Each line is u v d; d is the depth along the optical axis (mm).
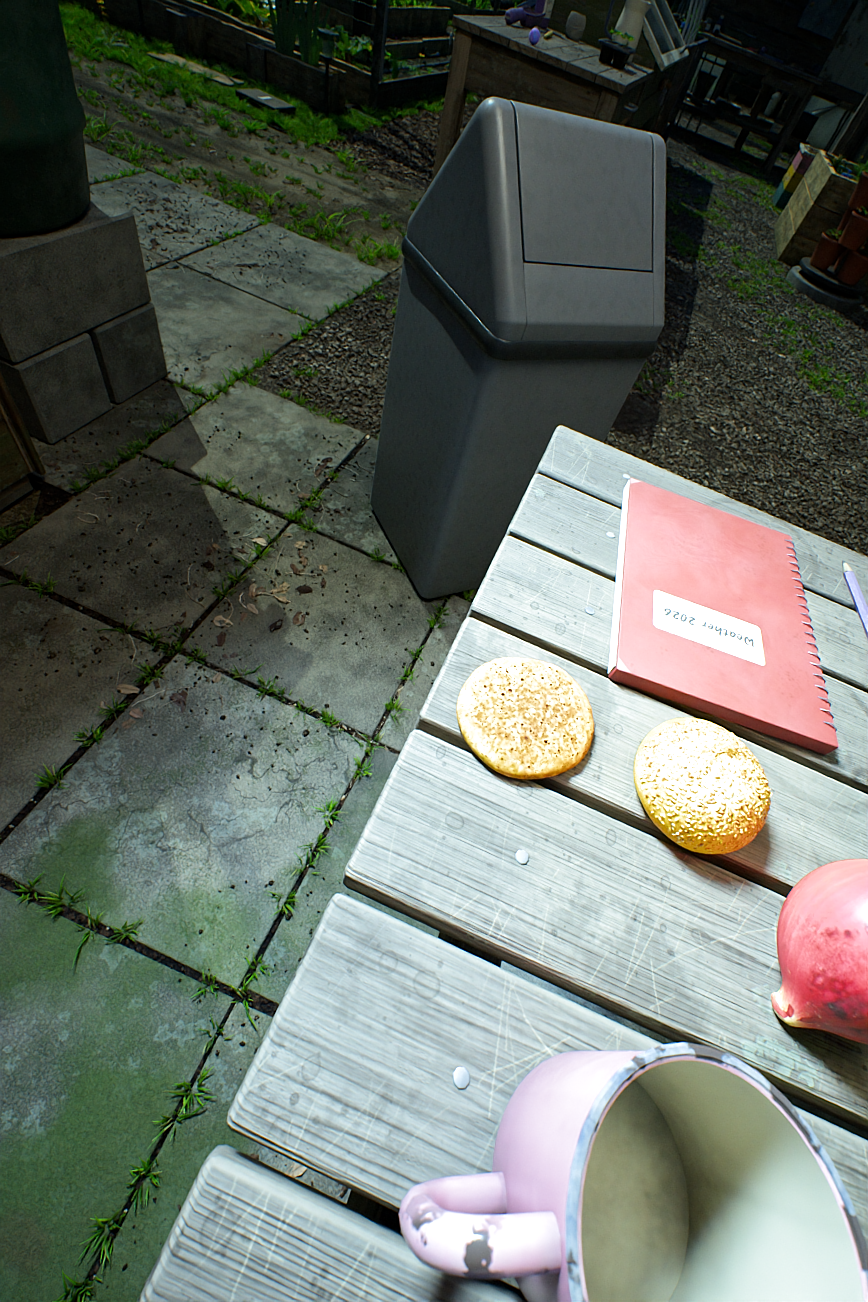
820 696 350
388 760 1052
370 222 2648
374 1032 205
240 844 905
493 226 753
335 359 1859
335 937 220
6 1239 613
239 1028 767
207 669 1074
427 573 1230
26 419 1281
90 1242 625
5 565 1105
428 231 889
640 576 378
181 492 1332
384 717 1109
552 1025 220
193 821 909
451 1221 135
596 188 800
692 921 258
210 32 3633
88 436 1369
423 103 4187
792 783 319
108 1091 701
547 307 806
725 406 2345
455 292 864
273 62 3486
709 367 2559
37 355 1199
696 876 271
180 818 907
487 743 278
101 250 1231
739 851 285
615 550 408
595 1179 190
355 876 236
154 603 1133
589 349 880
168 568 1192
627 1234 184
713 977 245
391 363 1125
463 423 938
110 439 1381
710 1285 170
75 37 3265
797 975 229
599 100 1734
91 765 923
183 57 3554
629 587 369
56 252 1139
